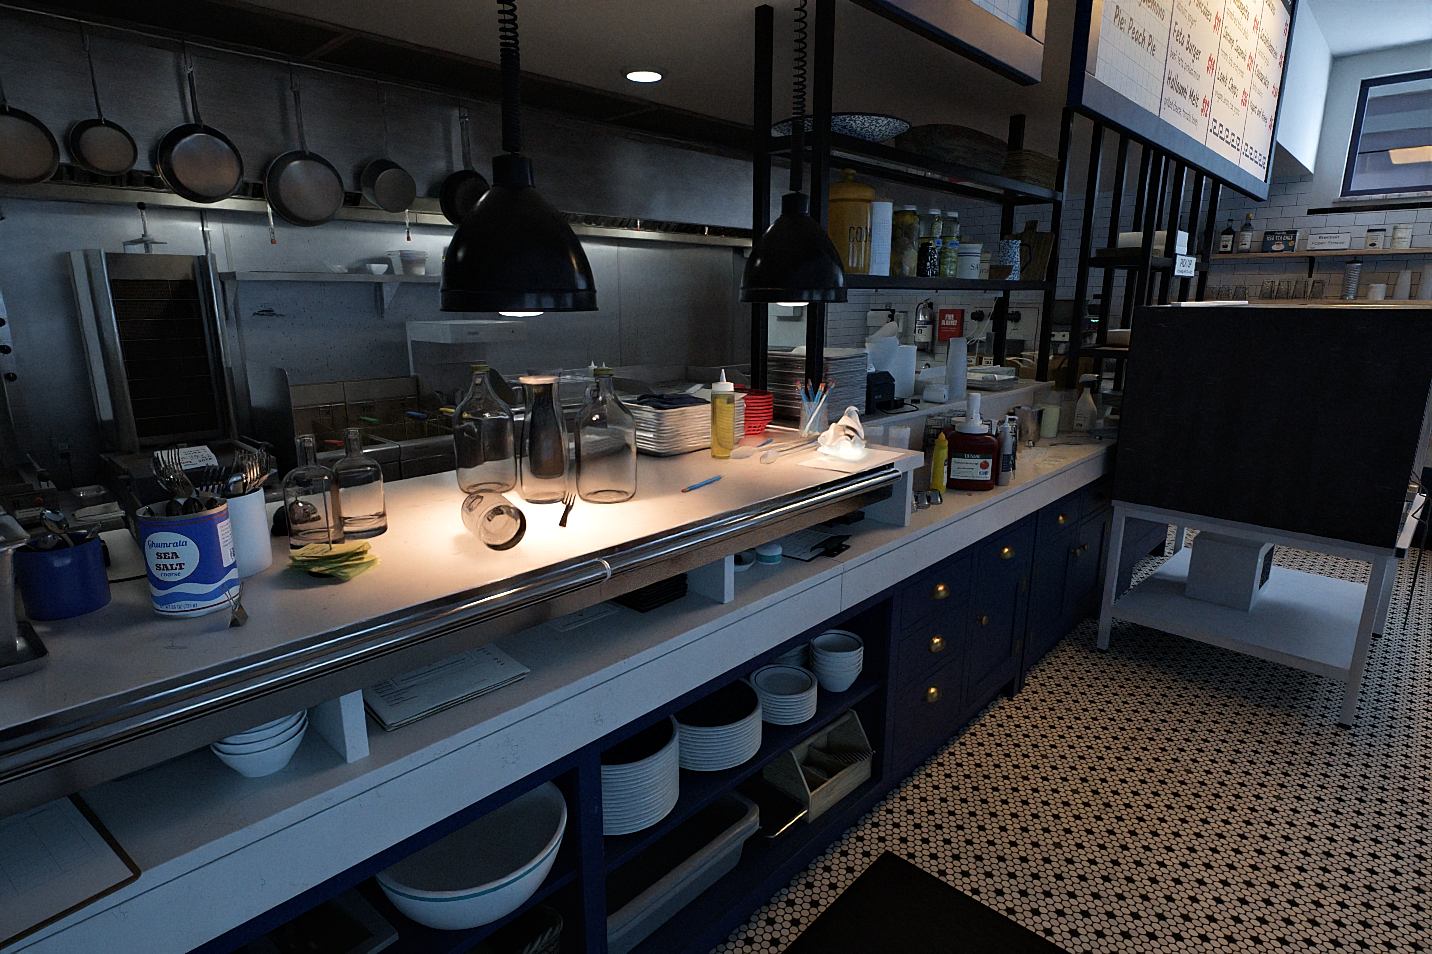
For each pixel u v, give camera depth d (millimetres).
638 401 2139
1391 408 2513
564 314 5111
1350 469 2612
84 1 2139
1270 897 1986
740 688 1898
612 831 1530
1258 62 3154
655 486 1682
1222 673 3162
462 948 1248
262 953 1116
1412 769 2523
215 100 2497
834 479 1754
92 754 794
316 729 1107
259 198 3613
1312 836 2210
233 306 3708
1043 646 3141
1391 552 2575
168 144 2347
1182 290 3927
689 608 1545
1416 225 4919
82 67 2250
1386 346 2496
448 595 1075
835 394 2391
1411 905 1960
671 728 1629
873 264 2572
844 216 2403
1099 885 2025
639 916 1591
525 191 1259
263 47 2536
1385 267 5055
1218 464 2892
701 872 1726
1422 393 2449
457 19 2309
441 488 1663
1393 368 2494
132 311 3227
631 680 1353
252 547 1139
